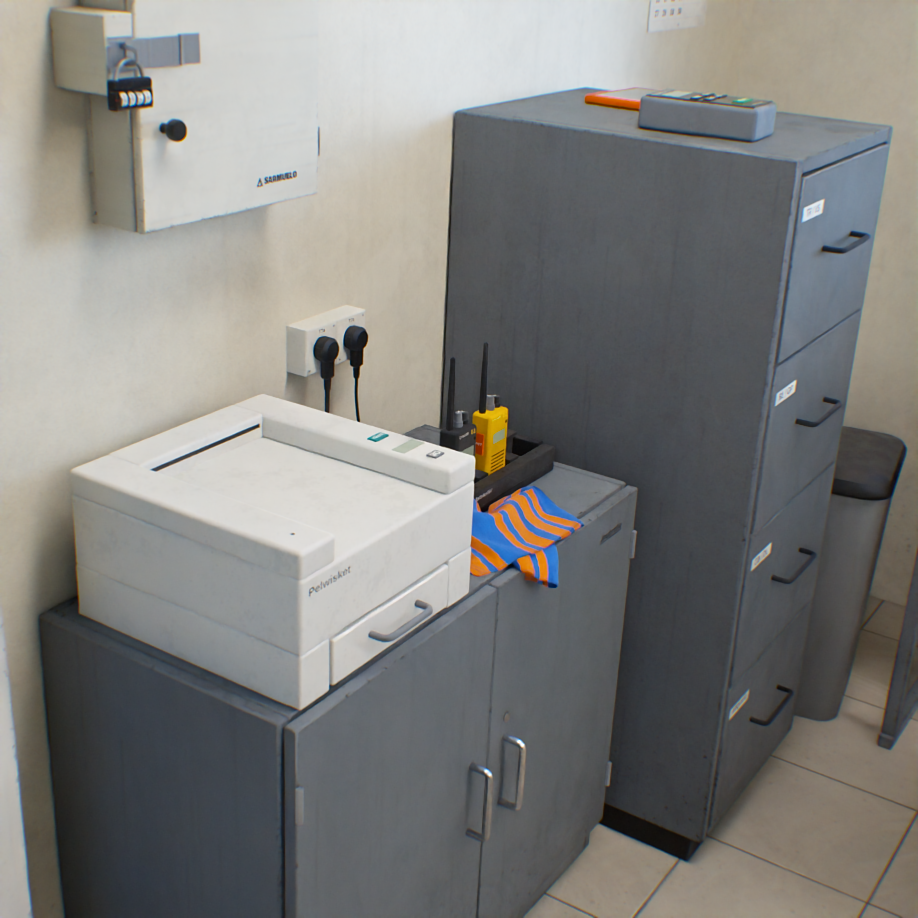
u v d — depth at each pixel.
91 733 1.784
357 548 1.609
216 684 1.639
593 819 2.474
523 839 2.216
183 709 1.657
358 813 1.728
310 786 1.613
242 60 1.709
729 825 2.630
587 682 2.279
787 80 3.250
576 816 2.396
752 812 2.671
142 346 1.816
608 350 2.270
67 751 1.829
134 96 1.543
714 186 2.076
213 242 1.882
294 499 1.725
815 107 3.232
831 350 2.368
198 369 1.922
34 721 1.823
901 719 2.951
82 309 1.710
